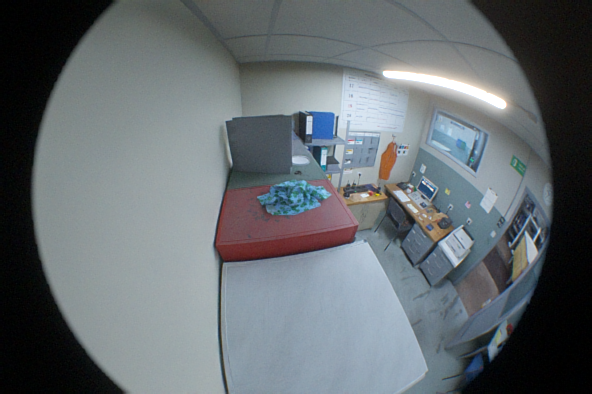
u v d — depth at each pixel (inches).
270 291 17.11
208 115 21.21
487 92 10.91
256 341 11.92
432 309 52.82
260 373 8.76
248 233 20.63
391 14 8.69
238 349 10.87
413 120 80.11
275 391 6.96
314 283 17.97
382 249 94.96
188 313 8.99
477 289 46.31
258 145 30.09
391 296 15.19
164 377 2.35
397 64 33.48
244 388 6.87
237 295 16.37
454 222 67.41
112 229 4.34
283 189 28.35
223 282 17.60
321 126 67.83
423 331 44.08
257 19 15.05
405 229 84.99
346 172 94.47
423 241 72.09
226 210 24.19
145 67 5.55
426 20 6.10
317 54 41.56
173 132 11.46
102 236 3.53
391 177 104.61
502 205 30.65
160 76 7.75
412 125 82.21
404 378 5.52
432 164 83.89
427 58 18.40
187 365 5.05
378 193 90.66
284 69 56.79
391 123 79.66
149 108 7.45
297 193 24.33
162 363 3.20
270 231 20.99
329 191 28.14
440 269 58.80
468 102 35.31
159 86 8.03
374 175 100.23
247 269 19.47
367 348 10.45
